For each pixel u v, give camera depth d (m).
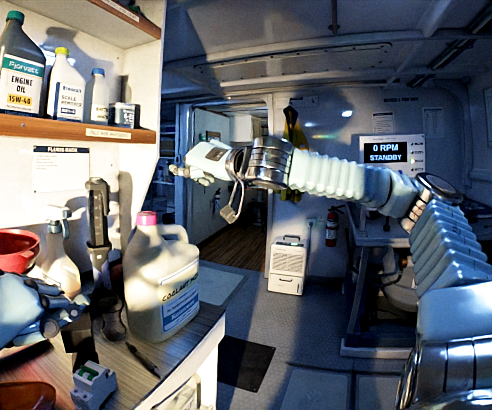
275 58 1.459
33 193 0.477
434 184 0.278
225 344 1.286
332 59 1.403
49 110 0.442
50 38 0.527
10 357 0.248
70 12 0.506
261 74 1.789
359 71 1.597
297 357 1.101
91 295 0.501
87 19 0.549
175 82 2.116
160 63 0.691
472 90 1.372
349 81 1.922
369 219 1.433
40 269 0.459
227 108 3.296
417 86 1.777
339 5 0.854
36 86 0.410
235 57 1.396
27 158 0.474
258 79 1.961
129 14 0.575
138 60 0.730
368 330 1.207
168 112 3.898
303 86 2.110
